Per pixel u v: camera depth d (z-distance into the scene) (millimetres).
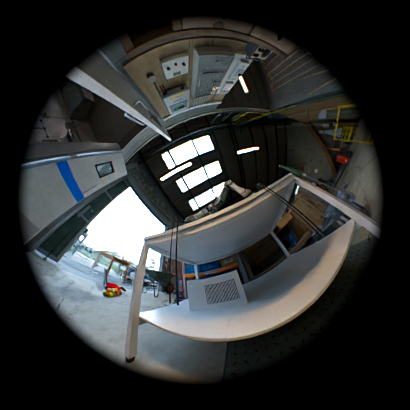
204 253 760
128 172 2006
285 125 1991
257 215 505
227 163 4949
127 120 690
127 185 2086
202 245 608
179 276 2203
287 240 760
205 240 557
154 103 370
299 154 2296
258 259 1025
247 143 4066
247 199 404
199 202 5655
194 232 396
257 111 985
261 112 977
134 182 2274
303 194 870
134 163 2377
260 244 1222
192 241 538
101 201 948
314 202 561
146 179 3139
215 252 804
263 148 4012
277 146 3454
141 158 2897
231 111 1102
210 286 316
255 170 5331
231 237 617
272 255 903
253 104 800
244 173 5636
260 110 923
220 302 199
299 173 1047
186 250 639
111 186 1287
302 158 2180
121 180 1713
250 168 5317
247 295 221
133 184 2200
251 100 724
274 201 463
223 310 143
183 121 1236
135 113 157
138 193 2379
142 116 213
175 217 4773
